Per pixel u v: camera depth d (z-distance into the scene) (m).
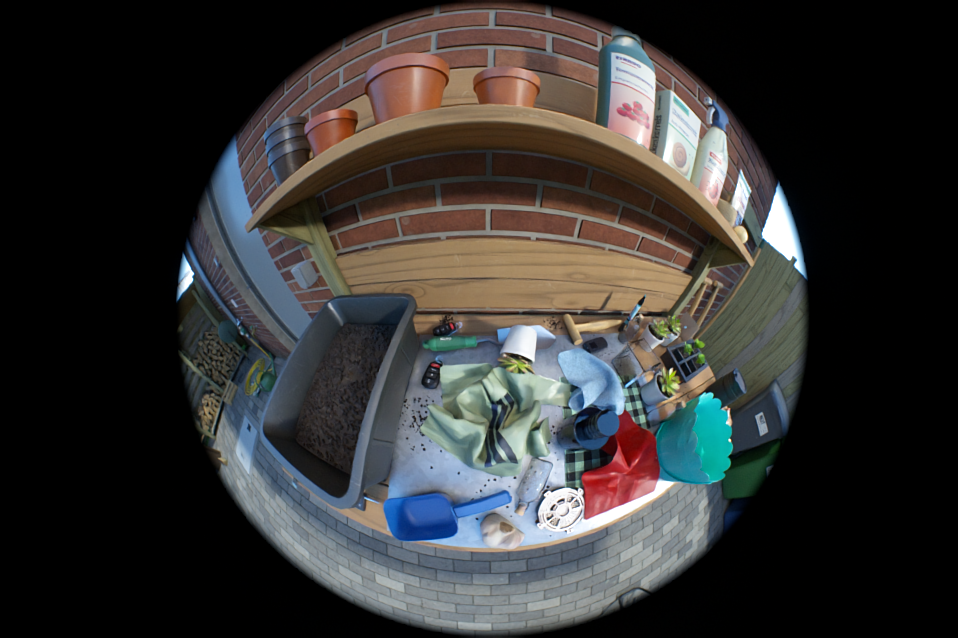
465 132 0.112
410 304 0.302
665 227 0.293
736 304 0.629
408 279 0.405
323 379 0.232
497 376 0.308
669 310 0.497
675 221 0.269
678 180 0.085
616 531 0.350
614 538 0.311
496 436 0.196
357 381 0.243
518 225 0.350
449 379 0.296
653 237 0.329
